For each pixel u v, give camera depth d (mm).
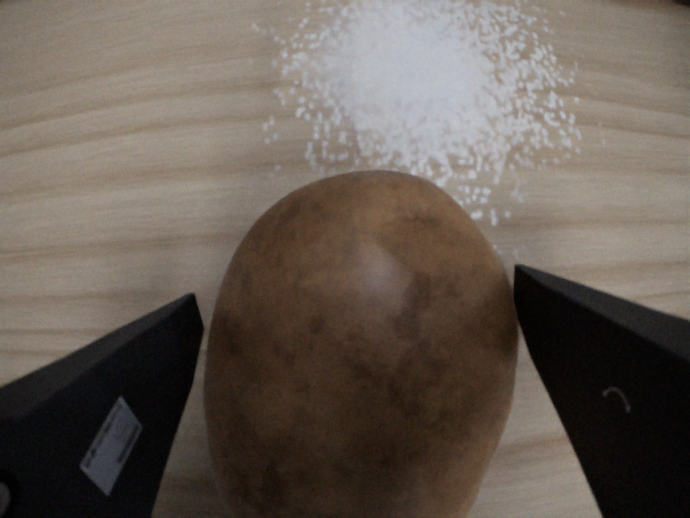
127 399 69
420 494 75
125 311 141
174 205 146
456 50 153
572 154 146
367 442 74
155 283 142
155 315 84
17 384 54
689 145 146
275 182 147
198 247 144
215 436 88
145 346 75
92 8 163
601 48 153
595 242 141
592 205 143
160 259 144
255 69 154
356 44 154
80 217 147
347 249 79
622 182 144
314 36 155
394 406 74
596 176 145
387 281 76
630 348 55
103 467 59
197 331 98
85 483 55
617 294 138
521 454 131
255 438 79
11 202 149
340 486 75
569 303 71
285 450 76
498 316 82
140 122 152
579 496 128
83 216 147
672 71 152
